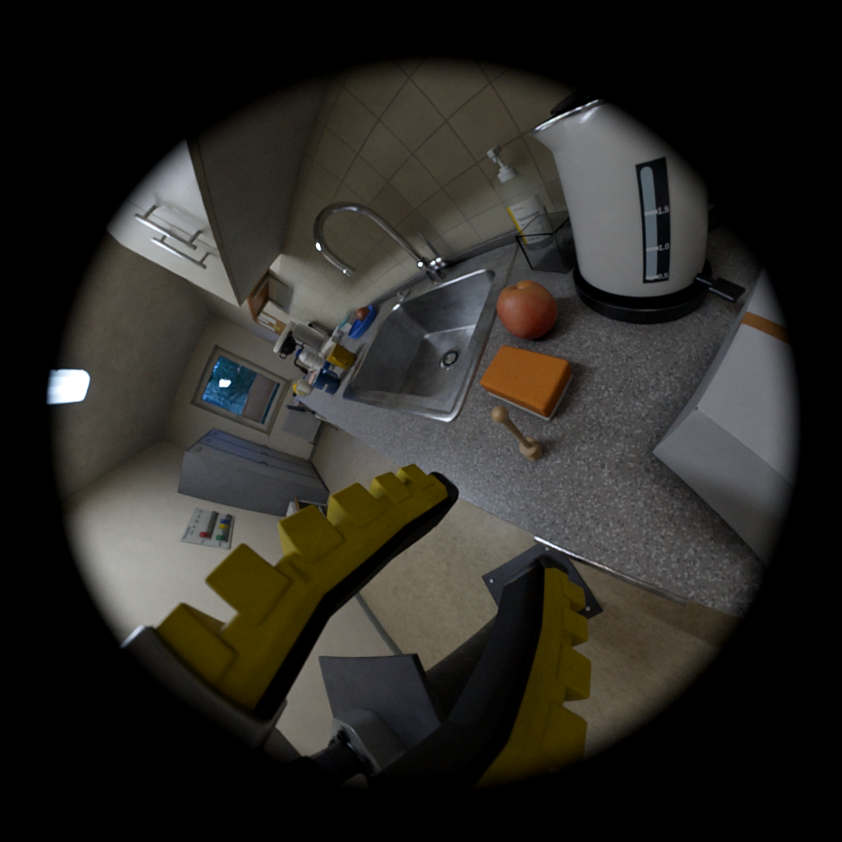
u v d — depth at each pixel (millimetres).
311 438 3288
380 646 974
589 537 135
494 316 313
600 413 165
